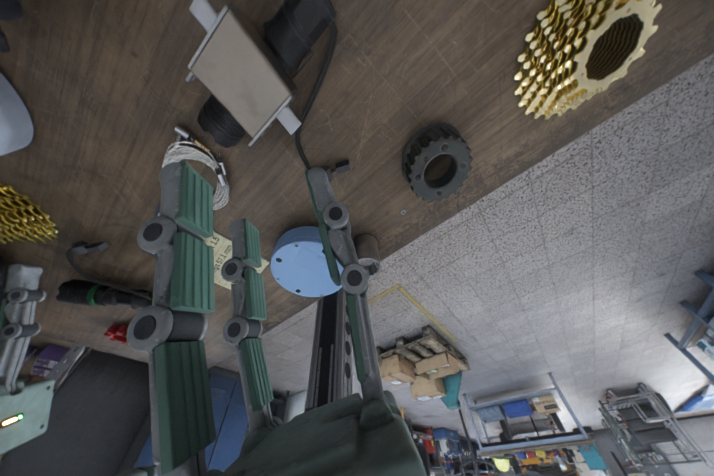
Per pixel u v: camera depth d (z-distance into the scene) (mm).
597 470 2888
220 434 2483
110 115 200
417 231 307
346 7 162
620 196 1345
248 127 155
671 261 1787
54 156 221
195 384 81
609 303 2184
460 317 2237
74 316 406
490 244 1567
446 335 2492
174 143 210
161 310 78
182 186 96
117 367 2424
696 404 5216
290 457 73
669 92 986
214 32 124
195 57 131
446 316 2211
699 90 986
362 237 299
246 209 272
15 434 229
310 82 191
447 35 175
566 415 6088
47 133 207
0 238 243
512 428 7190
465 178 223
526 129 224
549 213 1407
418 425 6091
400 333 2410
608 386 4261
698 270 1881
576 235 1546
